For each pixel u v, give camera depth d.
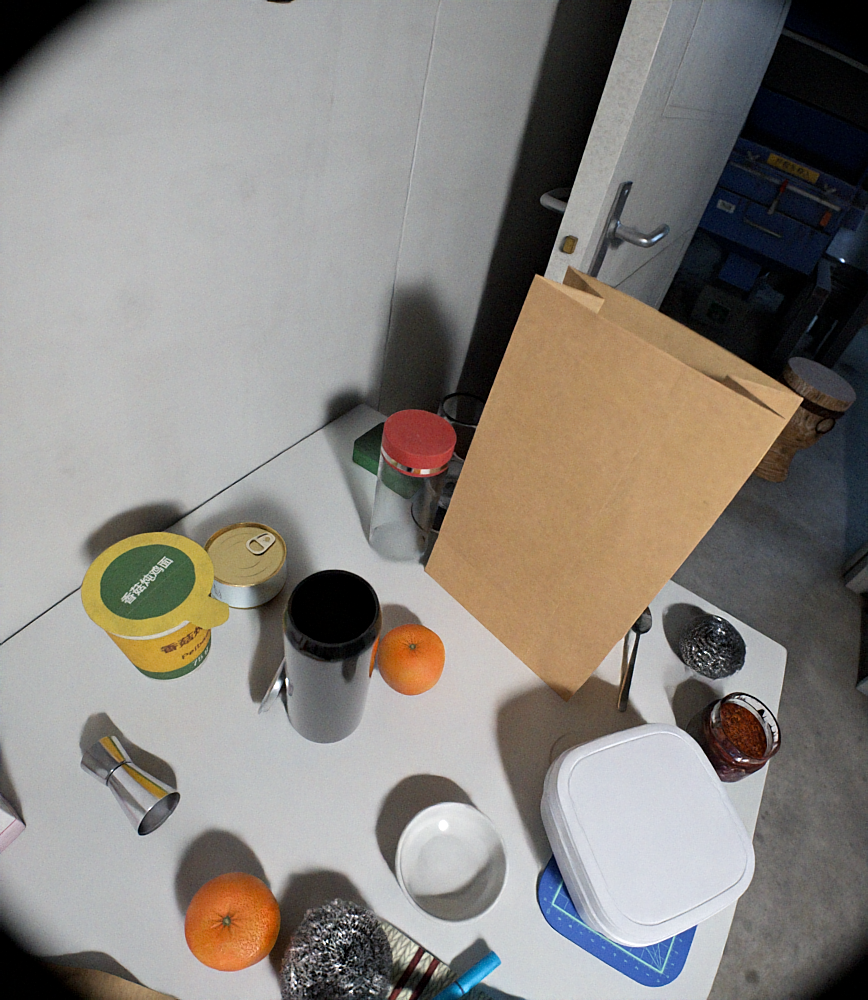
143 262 0.387
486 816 0.399
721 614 0.631
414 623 0.541
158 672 0.427
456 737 0.468
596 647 0.467
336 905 0.339
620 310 0.394
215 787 0.400
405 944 0.349
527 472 0.444
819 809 1.228
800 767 1.304
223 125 0.378
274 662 0.483
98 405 0.418
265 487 0.628
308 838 0.389
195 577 0.407
